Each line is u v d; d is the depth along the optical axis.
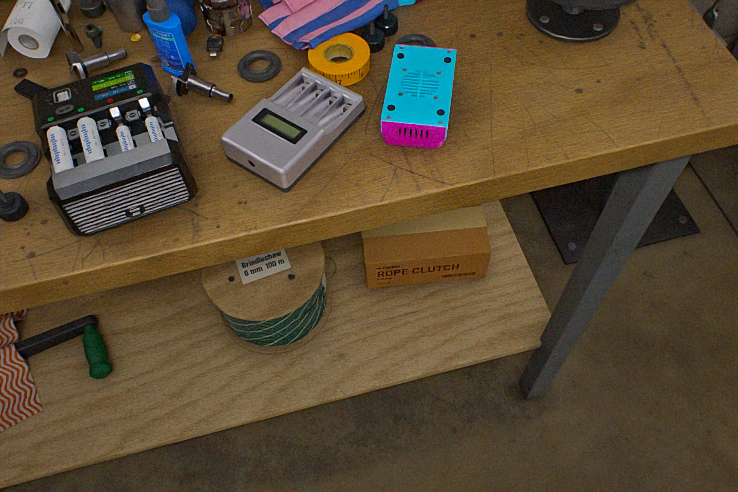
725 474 1.293
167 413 1.140
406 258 1.183
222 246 0.552
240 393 1.157
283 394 1.154
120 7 0.659
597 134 0.596
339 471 1.313
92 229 0.534
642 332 1.460
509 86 0.632
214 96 0.624
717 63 0.642
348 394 1.153
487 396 1.390
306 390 1.157
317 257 1.129
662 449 1.322
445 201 0.584
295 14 0.683
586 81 0.633
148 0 0.577
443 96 0.581
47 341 1.189
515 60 0.651
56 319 1.244
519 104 0.619
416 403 1.385
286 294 1.092
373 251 1.193
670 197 1.646
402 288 1.263
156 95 0.552
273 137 0.564
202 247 0.546
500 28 0.677
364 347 1.198
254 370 1.179
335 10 0.685
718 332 1.456
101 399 1.157
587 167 0.598
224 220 0.554
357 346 1.200
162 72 0.653
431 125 0.564
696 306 1.492
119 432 1.124
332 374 1.172
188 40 0.678
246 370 1.180
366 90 0.633
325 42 0.647
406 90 0.586
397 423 1.363
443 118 0.567
